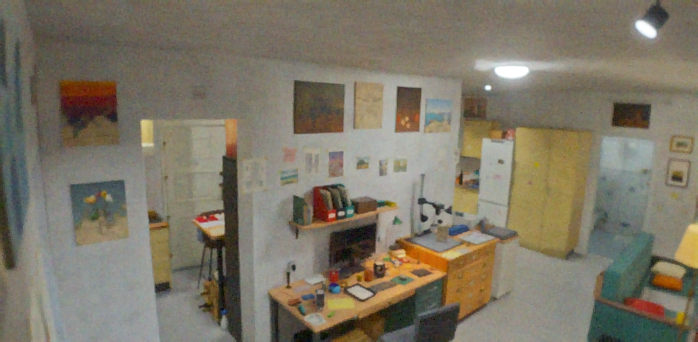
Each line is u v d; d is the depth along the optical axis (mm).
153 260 4445
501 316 4255
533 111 6634
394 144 4078
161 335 3715
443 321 2769
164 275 4552
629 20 1302
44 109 2101
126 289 2543
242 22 1672
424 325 2680
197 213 5286
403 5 1332
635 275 3876
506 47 2137
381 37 1977
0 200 504
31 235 1042
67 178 2232
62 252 2257
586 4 1164
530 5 1238
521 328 3999
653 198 5244
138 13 1469
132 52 2376
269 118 3082
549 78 3973
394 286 3394
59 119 2162
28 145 1267
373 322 3745
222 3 1344
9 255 519
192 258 5333
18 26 822
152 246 4418
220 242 3849
